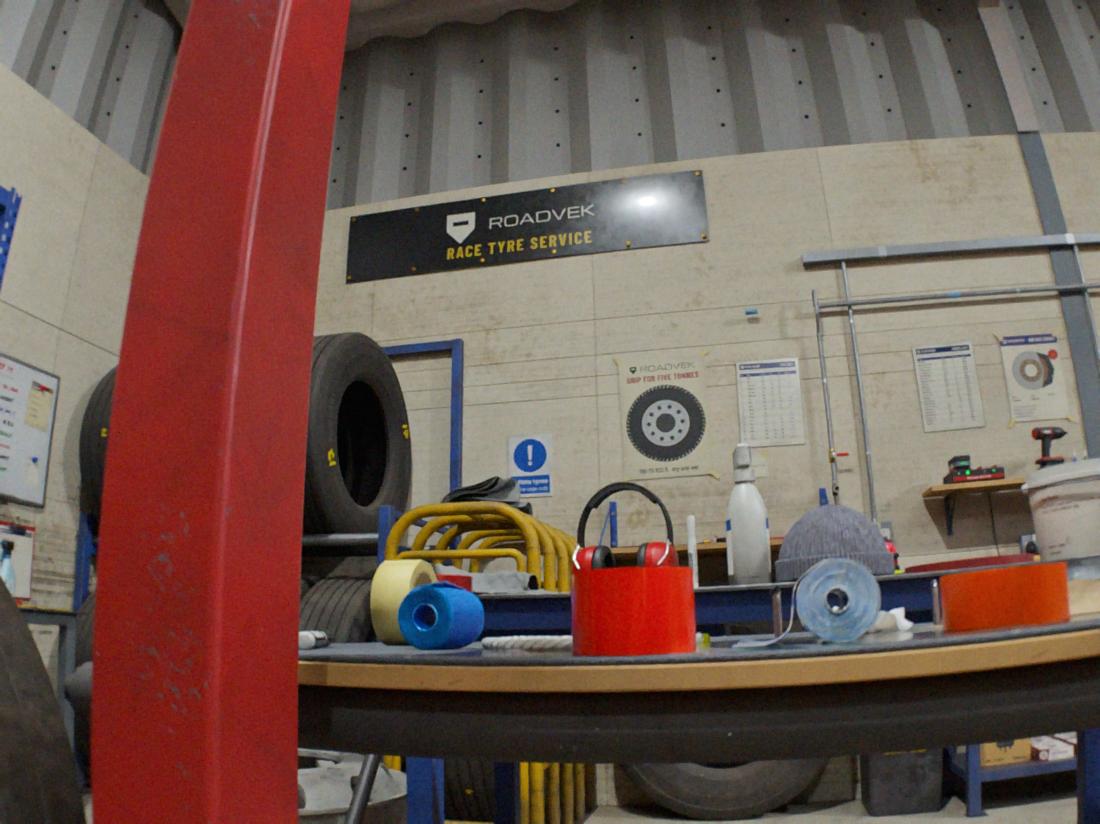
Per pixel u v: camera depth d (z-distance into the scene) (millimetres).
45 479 3344
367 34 4850
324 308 4521
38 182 3391
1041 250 3674
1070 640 492
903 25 4225
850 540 1226
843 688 551
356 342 3569
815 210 4009
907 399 3654
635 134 4502
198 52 568
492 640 790
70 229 3609
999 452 3484
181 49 575
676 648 593
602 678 564
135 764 425
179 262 512
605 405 3990
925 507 3506
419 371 4275
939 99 4049
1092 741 1430
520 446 4028
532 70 4713
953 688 527
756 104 4292
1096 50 3988
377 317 4423
